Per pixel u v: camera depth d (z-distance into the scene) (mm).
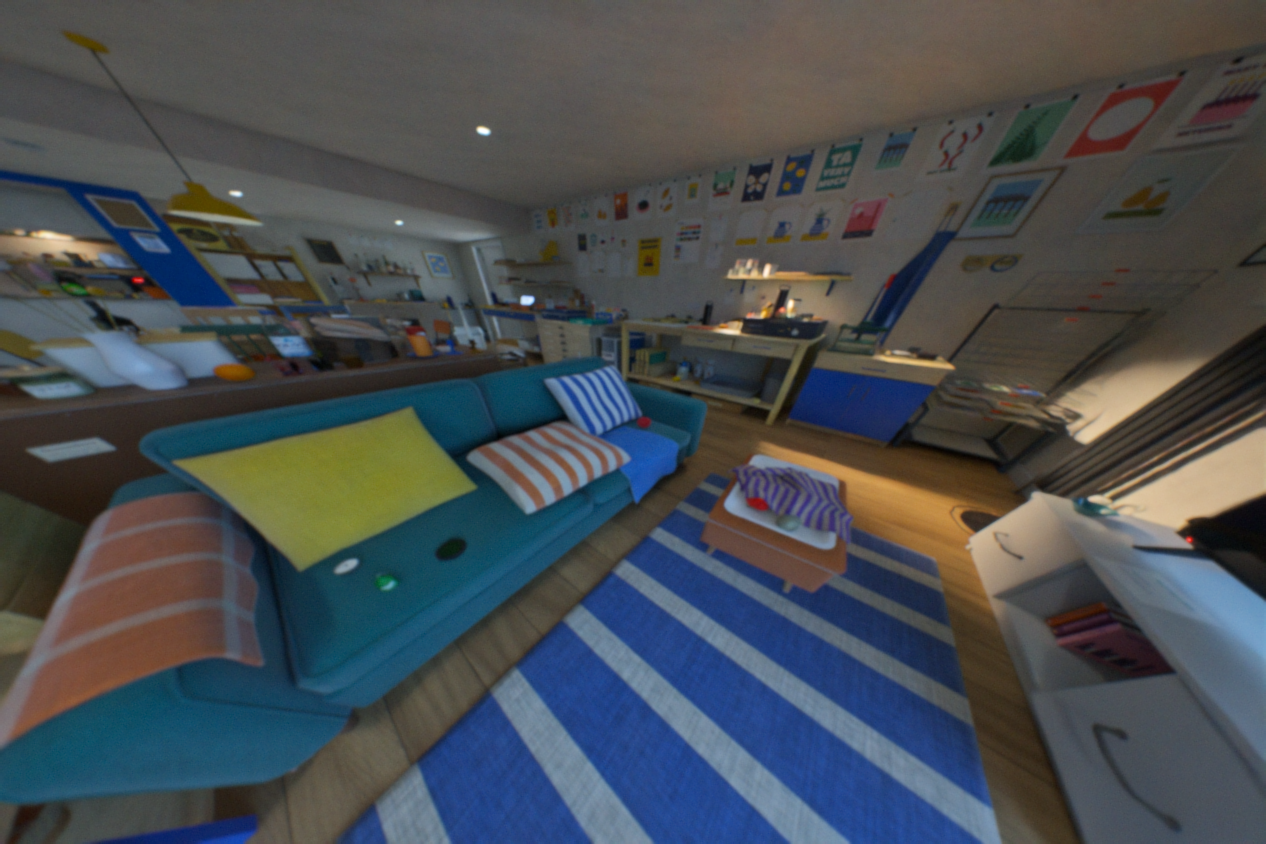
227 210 1576
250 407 924
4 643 446
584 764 580
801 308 2268
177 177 2147
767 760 595
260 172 2000
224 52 1262
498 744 599
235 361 963
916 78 1239
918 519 1305
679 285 2770
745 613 874
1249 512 641
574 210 3033
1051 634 801
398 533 699
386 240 4075
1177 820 428
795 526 795
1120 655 705
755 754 602
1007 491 1540
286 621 528
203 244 2898
